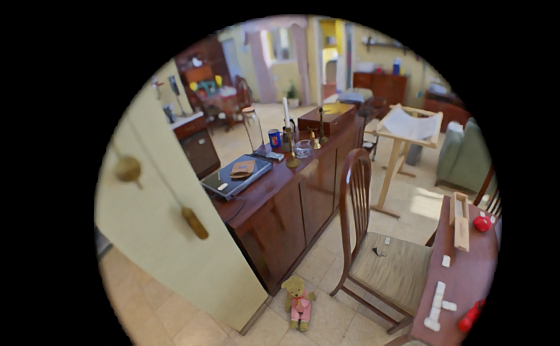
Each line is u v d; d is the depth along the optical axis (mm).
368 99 1666
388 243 1008
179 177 498
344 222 699
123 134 337
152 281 1543
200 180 2649
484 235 672
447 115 2700
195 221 532
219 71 5271
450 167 1725
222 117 4968
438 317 506
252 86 5318
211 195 939
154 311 1343
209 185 928
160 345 1154
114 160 342
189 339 1186
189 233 593
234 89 3540
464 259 620
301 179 1041
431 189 1974
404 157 2080
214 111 3741
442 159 1749
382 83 3033
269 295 1290
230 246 783
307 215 1296
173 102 2201
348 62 4843
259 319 1256
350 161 627
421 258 927
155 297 1430
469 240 671
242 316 1092
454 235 698
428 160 2386
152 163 423
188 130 2164
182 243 584
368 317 1184
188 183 528
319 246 1624
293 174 985
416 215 1739
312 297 1226
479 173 1542
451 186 1975
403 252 966
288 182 946
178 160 477
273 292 1311
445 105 2614
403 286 841
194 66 4581
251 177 940
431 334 477
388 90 3054
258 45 4168
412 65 2779
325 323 1194
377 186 2102
